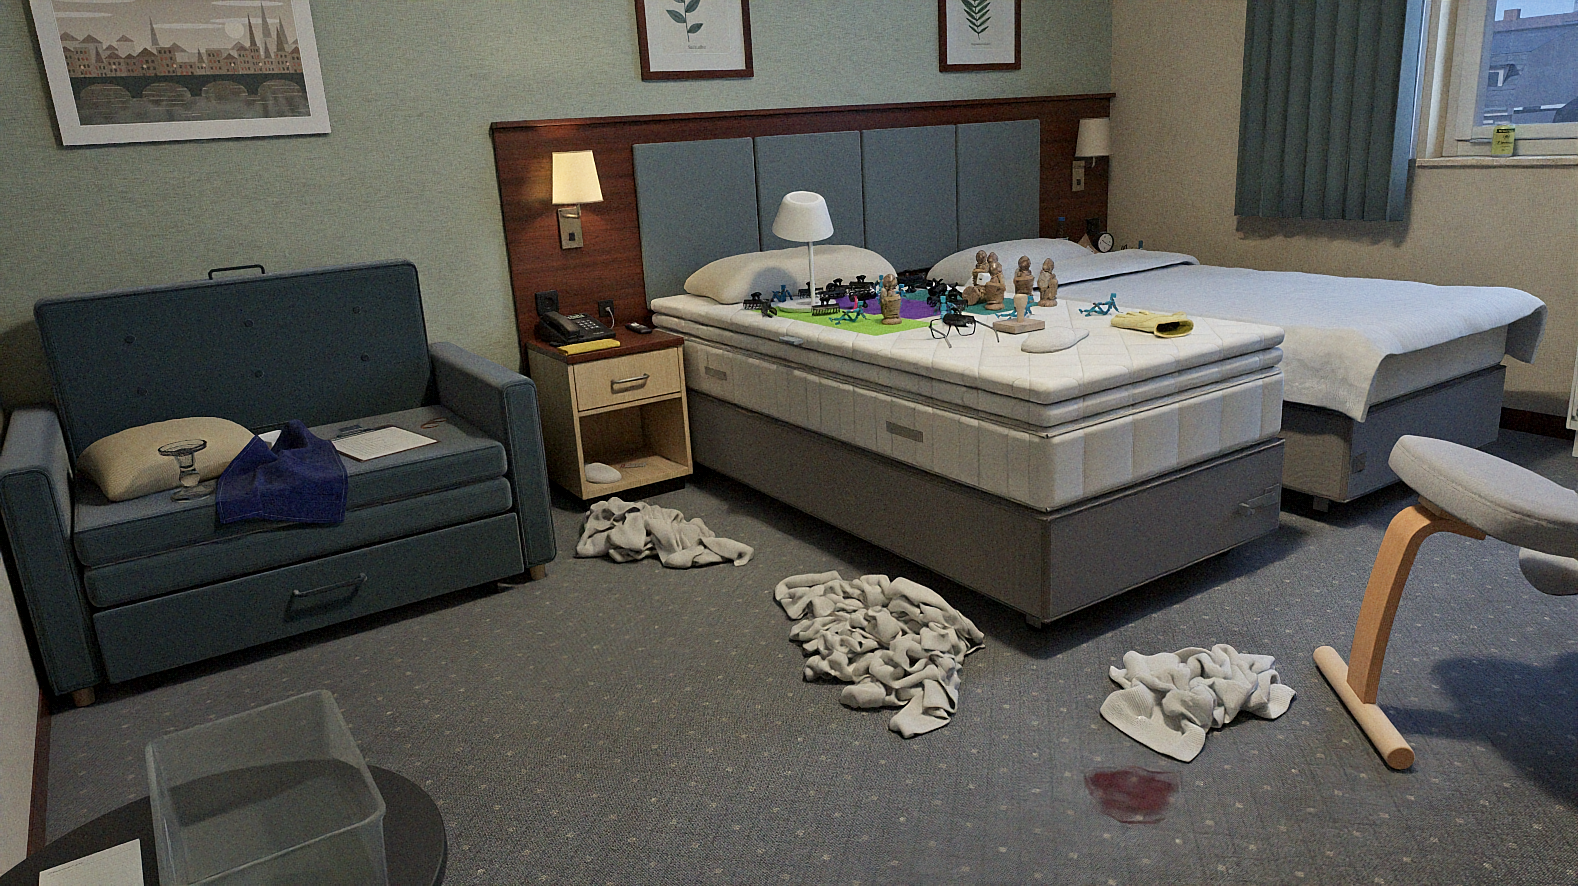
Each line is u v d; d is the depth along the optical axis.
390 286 3.285
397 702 2.448
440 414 3.261
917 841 1.866
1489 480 1.895
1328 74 4.115
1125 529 2.523
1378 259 4.207
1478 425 3.406
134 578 2.475
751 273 3.665
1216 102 4.662
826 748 2.163
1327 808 1.887
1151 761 2.054
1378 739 2.018
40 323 2.822
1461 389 3.295
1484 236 3.870
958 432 2.562
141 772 2.226
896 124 4.439
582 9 3.654
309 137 3.274
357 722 2.372
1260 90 4.343
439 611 2.921
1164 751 2.065
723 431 3.586
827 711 2.300
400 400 3.379
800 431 3.176
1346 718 2.157
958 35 4.541
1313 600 2.675
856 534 3.024
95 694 2.572
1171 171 4.923
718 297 3.630
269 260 3.281
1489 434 3.460
